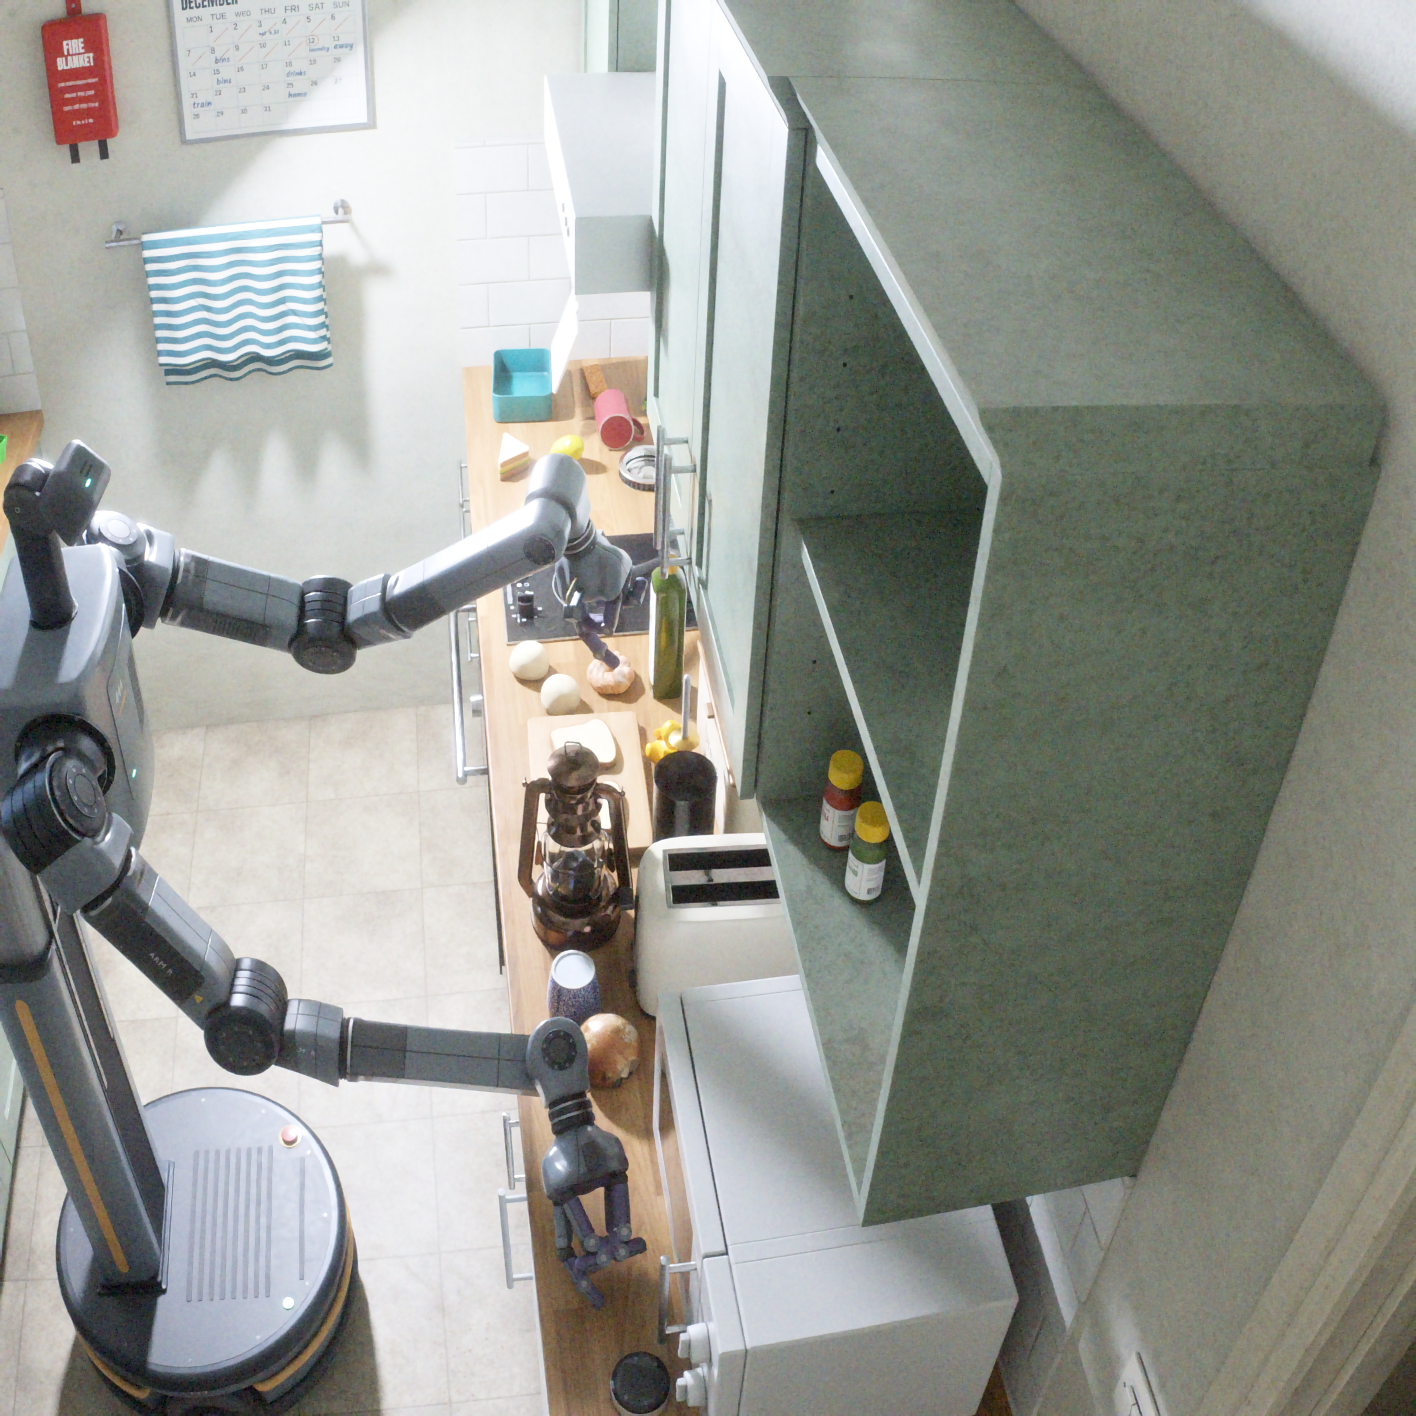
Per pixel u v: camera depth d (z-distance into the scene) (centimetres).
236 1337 243.7
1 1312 267.9
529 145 316.8
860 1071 145.9
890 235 101.9
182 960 175.3
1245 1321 118.2
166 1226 257.0
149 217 308.7
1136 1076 129.7
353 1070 186.0
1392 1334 104.8
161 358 320.9
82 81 283.4
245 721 394.3
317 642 212.5
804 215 132.2
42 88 285.9
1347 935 101.8
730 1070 177.4
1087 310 95.9
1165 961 120.3
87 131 290.0
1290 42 98.7
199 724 391.9
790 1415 163.0
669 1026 181.8
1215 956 121.5
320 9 289.5
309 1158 271.1
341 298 330.2
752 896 212.0
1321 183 97.3
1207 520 93.6
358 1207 294.2
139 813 192.4
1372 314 93.0
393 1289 281.7
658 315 217.4
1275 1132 113.1
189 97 294.2
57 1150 222.9
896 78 126.2
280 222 309.2
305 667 218.4
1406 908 94.1
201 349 322.3
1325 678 103.3
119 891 170.0
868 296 136.7
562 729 254.7
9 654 173.7
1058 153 116.2
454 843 367.5
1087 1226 151.3
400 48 299.0
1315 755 105.3
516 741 256.7
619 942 226.6
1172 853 112.3
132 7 280.7
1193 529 93.9
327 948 341.6
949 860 107.8
